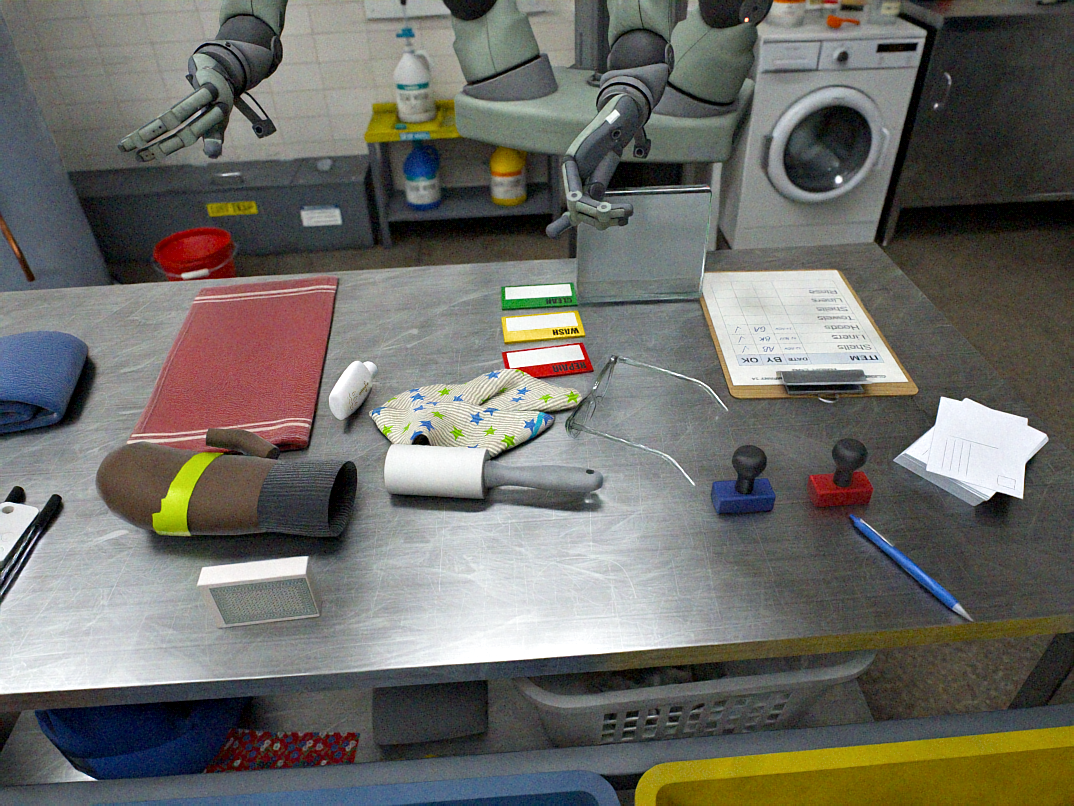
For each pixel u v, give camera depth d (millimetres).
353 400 872
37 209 2510
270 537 744
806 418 867
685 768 649
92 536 751
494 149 3376
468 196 3346
